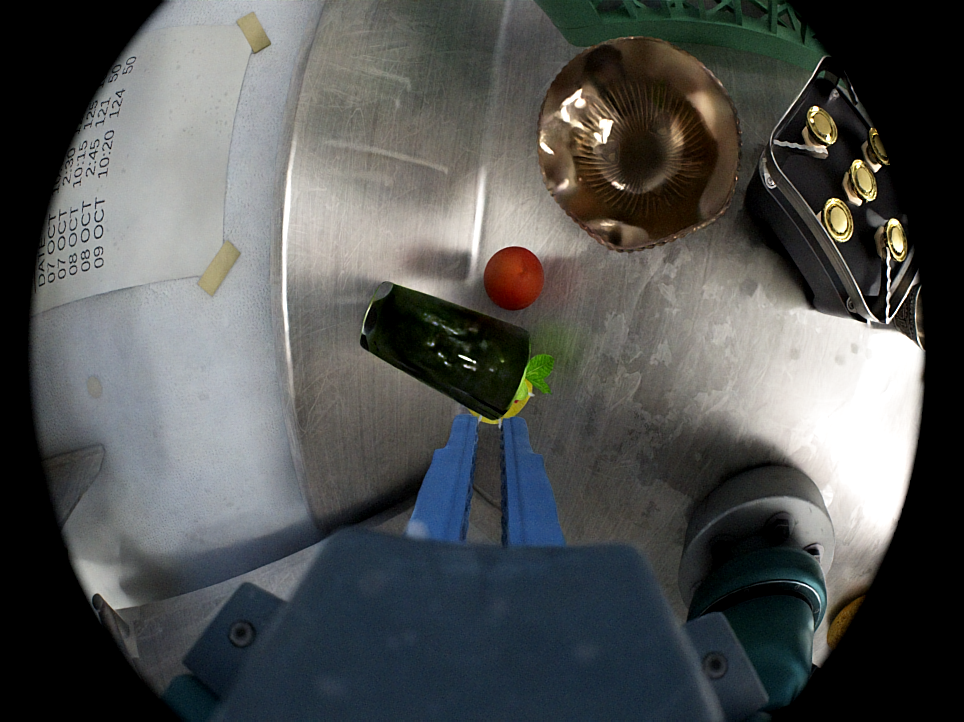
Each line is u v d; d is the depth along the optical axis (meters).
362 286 0.246
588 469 0.274
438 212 0.282
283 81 0.158
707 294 0.177
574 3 0.135
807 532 0.090
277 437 0.262
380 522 0.338
